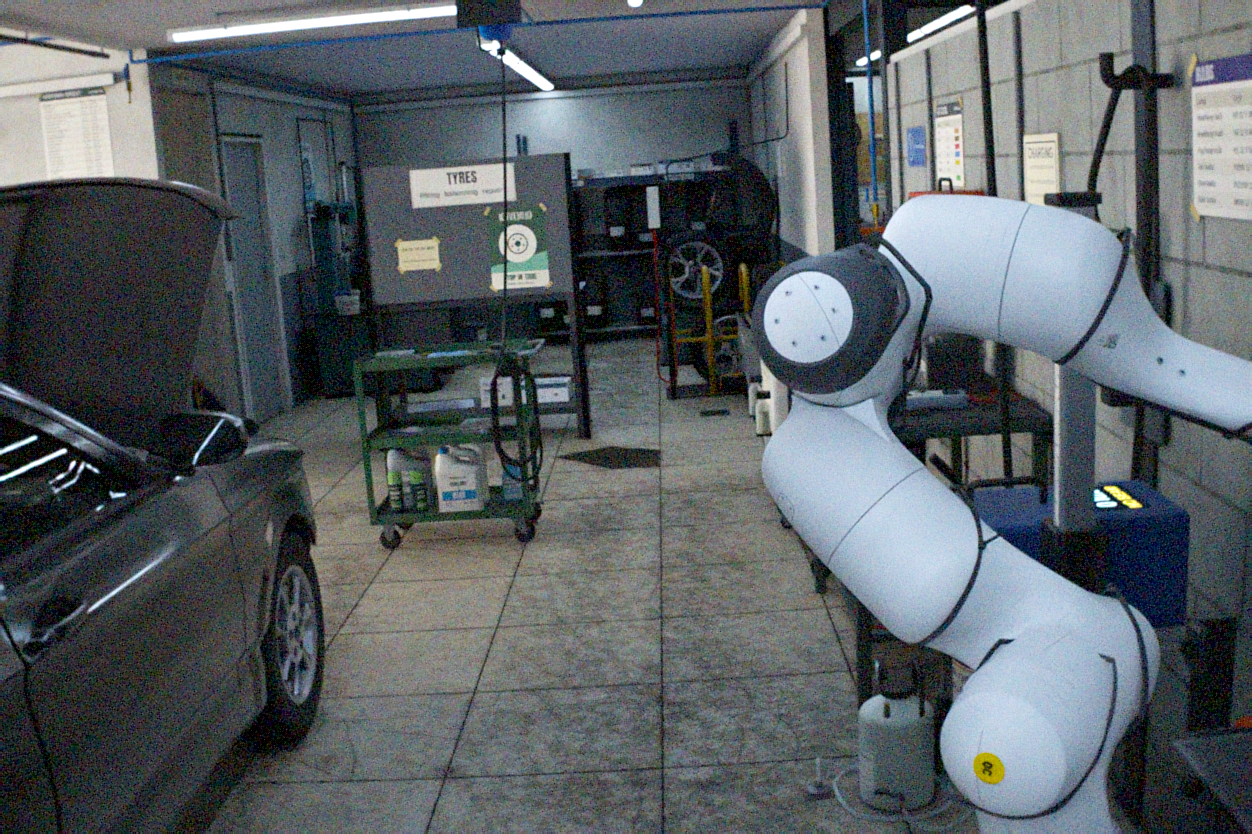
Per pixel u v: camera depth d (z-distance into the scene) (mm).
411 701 4002
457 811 3265
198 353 8387
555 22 6920
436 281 7646
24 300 3533
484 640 4509
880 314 928
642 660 4231
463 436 5558
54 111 7110
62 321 3470
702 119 12046
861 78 11948
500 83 12009
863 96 11980
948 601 927
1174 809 2712
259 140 9100
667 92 12003
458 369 9962
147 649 2609
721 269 10078
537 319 12363
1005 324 946
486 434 5555
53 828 2124
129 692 2490
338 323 9804
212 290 8285
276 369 9456
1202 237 2438
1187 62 2432
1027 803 829
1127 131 2805
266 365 9219
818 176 7521
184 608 2836
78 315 3485
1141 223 2741
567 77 11990
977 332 973
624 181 11539
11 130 7136
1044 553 2175
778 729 3633
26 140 7146
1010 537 2200
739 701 3848
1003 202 958
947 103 4567
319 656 3961
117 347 3411
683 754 3519
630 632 4498
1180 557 2203
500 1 4953
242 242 8815
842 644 4243
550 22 6920
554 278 7632
